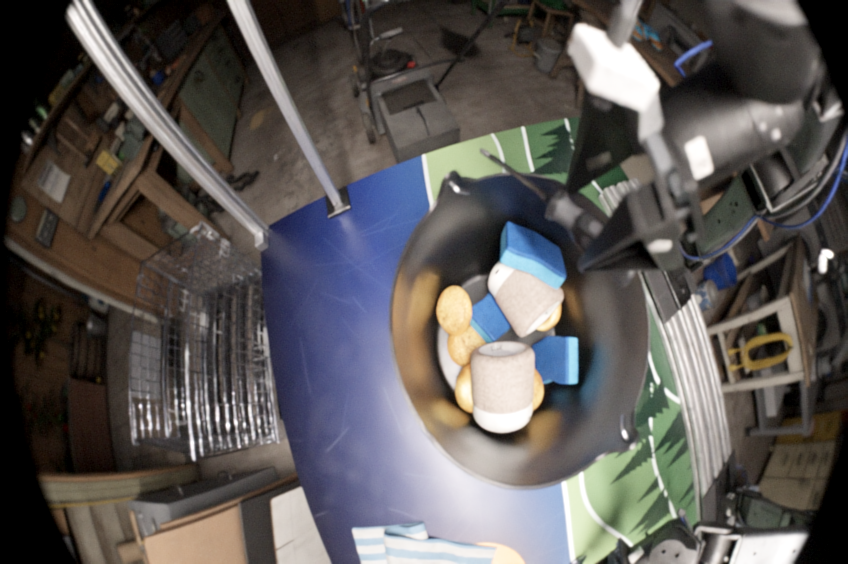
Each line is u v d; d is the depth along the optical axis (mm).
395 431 425
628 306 282
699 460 311
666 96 90
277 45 2381
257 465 1001
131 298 831
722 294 1168
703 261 304
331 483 392
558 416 331
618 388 261
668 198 88
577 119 651
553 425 319
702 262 320
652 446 374
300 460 405
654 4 1509
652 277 444
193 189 1494
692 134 80
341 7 2213
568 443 260
